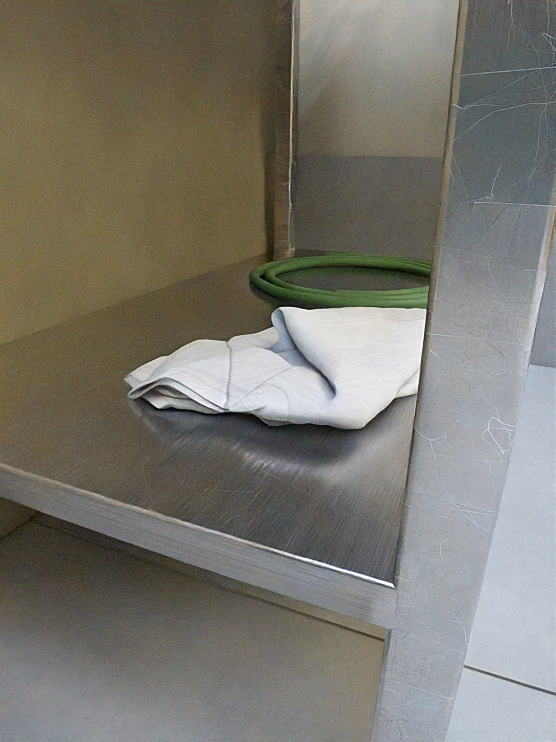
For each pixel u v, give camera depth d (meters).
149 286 0.836
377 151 1.211
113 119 0.699
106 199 0.713
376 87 1.164
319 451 0.361
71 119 0.632
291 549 0.268
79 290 0.694
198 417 0.406
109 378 0.476
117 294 0.767
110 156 0.706
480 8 0.155
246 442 0.371
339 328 0.476
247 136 1.057
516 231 0.173
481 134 0.167
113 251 0.744
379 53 1.137
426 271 0.918
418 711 0.266
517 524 0.675
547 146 0.161
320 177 1.278
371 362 0.435
